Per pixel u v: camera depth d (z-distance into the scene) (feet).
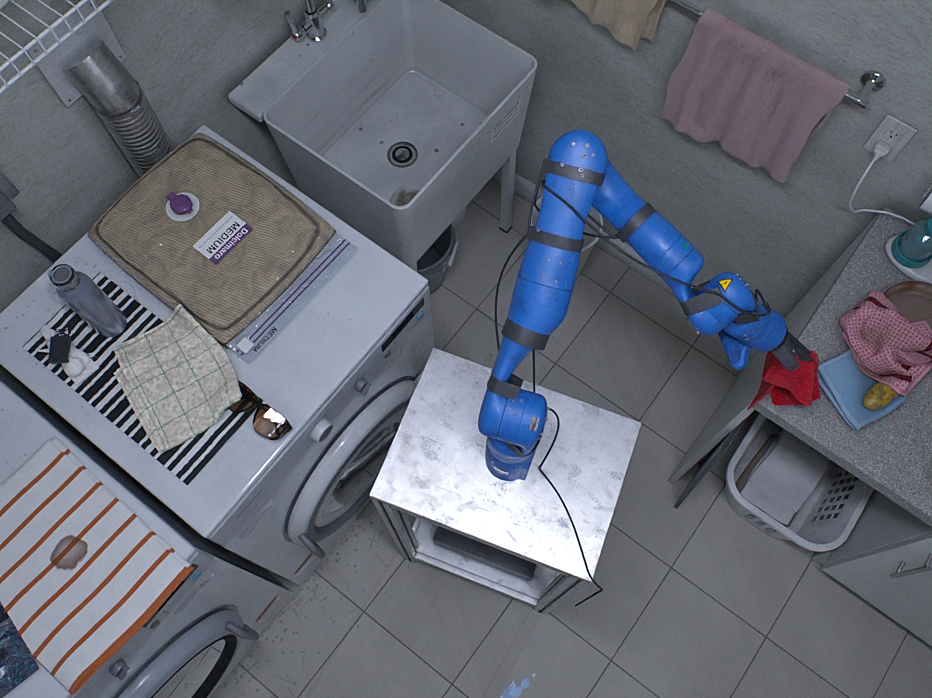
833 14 5.263
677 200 7.845
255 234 5.570
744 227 7.518
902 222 6.119
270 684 7.632
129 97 5.450
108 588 4.852
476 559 7.506
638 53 6.650
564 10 6.807
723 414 7.390
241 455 5.172
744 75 5.795
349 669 7.689
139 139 5.756
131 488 5.375
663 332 9.015
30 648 4.724
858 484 7.720
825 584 8.013
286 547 6.652
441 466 5.215
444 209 7.115
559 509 5.118
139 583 4.862
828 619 7.889
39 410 5.519
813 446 5.562
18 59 4.994
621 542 8.152
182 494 5.075
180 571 4.889
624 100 7.208
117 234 5.566
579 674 7.686
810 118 5.662
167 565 4.902
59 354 5.177
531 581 7.526
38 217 5.879
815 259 7.235
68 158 5.788
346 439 5.991
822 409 5.559
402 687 7.633
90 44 5.340
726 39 5.620
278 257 5.506
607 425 5.327
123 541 4.953
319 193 7.267
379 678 7.661
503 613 7.889
